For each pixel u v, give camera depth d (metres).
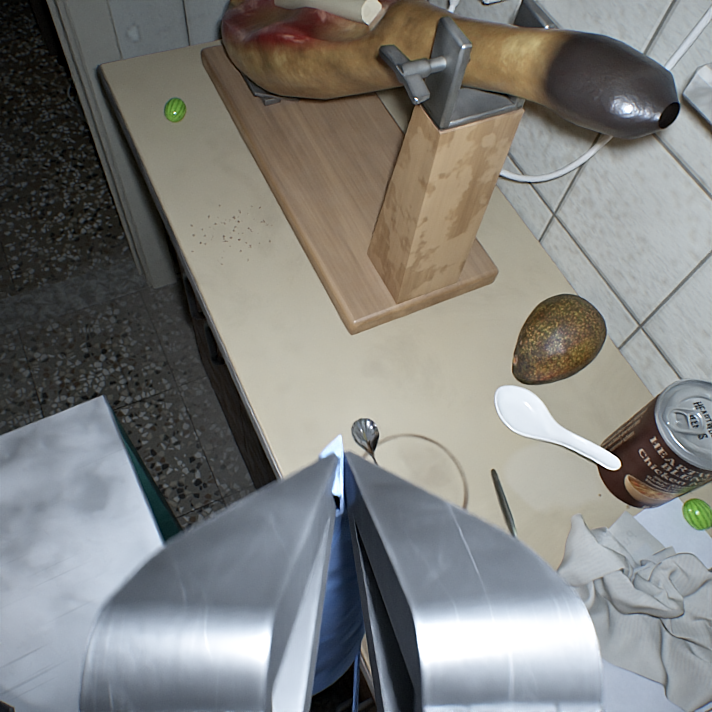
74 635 0.477
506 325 0.649
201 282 0.635
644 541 0.550
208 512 1.393
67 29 1.015
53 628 0.478
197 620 0.068
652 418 0.494
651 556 0.537
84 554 0.505
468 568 0.079
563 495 0.568
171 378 1.536
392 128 0.728
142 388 1.515
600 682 0.067
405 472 0.563
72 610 0.485
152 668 0.066
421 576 0.078
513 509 0.557
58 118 1.896
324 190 0.672
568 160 0.626
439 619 0.069
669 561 0.510
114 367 1.533
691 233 0.526
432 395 0.602
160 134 0.723
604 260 0.630
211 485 1.422
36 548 0.503
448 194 0.498
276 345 0.610
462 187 0.499
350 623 0.279
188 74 0.775
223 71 0.743
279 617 0.072
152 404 1.499
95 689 0.065
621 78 0.331
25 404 1.466
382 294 0.617
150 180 0.693
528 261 0.692
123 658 0.066
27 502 0.519
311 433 0.571
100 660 0.066
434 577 0.077
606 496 0.572
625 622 0.520
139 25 1.064
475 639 0.067
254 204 0.689
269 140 0.698
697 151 0.494
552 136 0.635
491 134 0.460
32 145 1.836
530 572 0.077
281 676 0.101
